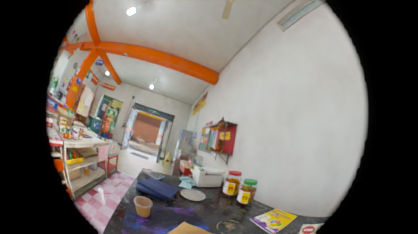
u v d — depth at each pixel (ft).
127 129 11.794
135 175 5.757
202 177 1.990
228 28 4.880
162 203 0.934
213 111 7.822
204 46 6.706
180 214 0.798
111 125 5.148
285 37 2.514
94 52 4.584
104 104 12.149
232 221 0.749
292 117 2.112
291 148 1.873
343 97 0.613
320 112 1.298
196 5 3.561
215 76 9.087
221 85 7.889
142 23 4.499
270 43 3.423
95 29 2.629
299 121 1.869
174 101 17.603
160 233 0.355
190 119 15.925
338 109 0.774
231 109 5.431
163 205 0.894
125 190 3.236
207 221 0.744
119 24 3.833
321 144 1.094
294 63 2.206
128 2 2.189
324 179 0.640
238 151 3.840
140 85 14.675
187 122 17.666
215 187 2.051
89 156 2.185
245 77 4.953
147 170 1.860
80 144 1.381
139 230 0.269
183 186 1.727
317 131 1.293
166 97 17.175
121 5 2.117
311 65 1.571
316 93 1.455
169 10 3.832
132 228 0.243
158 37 6.042
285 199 1.297
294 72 2.214
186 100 17.314
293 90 2.218
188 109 18.295
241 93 4.941
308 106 1.673
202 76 8.719
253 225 0.593
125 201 0.588
